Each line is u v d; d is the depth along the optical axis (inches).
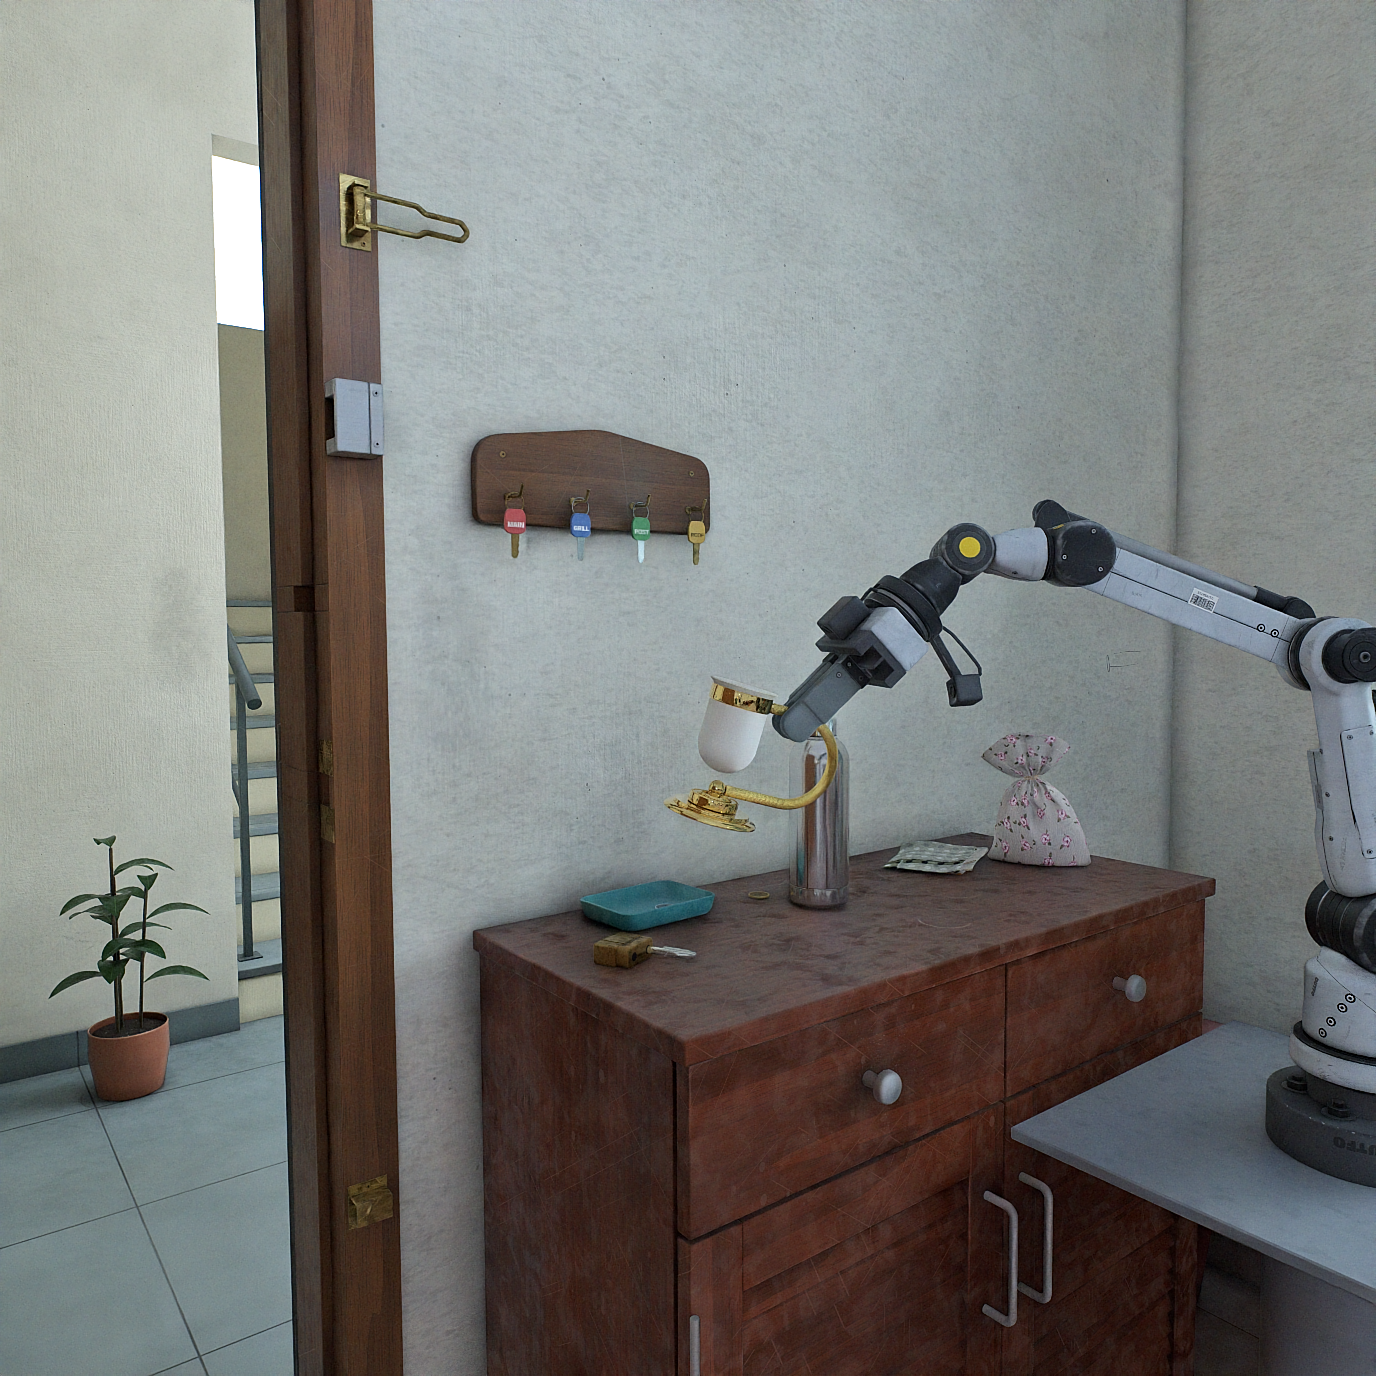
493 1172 43.66
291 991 44.07
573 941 41.99
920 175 58.92
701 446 50.42
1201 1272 72.29
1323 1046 37.43
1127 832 75.05
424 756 42.58
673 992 36.13
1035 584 67.12
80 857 112.36
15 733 108.30
